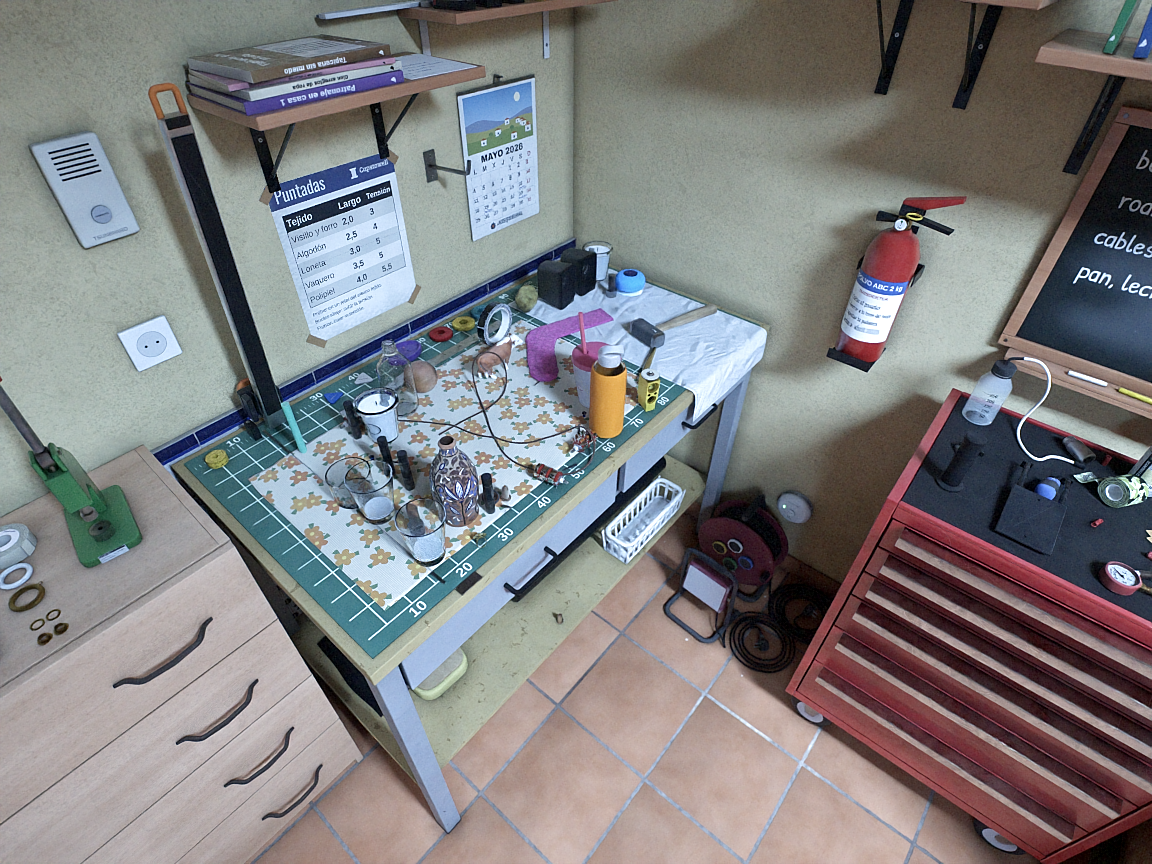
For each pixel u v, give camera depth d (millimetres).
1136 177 1000
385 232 1397
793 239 1471
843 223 1374
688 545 2162
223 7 964
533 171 1670
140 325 1075
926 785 1569
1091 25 946
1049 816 1212
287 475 1185
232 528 1091
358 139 1247
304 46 986
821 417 1681
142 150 967
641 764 1613
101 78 886
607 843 1475
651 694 1757
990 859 1440
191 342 1166
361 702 1480
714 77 1391
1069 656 1001
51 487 856
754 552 1866
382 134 1279
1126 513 1079
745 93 1365
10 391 969
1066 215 1085
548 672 1806
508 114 1514
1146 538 1036
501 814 1523
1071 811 1185
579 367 1263
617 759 1623
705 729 1682
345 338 1443
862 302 1320
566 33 1547
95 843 1007
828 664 1448
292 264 1256
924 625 1151
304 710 1299
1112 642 930
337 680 1521
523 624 1644
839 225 1382
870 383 1533
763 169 1430
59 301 969
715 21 1325
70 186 897
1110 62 773
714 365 1469
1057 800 1195
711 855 1455
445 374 1435
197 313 1151
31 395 995
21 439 1011
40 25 807
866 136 1250
